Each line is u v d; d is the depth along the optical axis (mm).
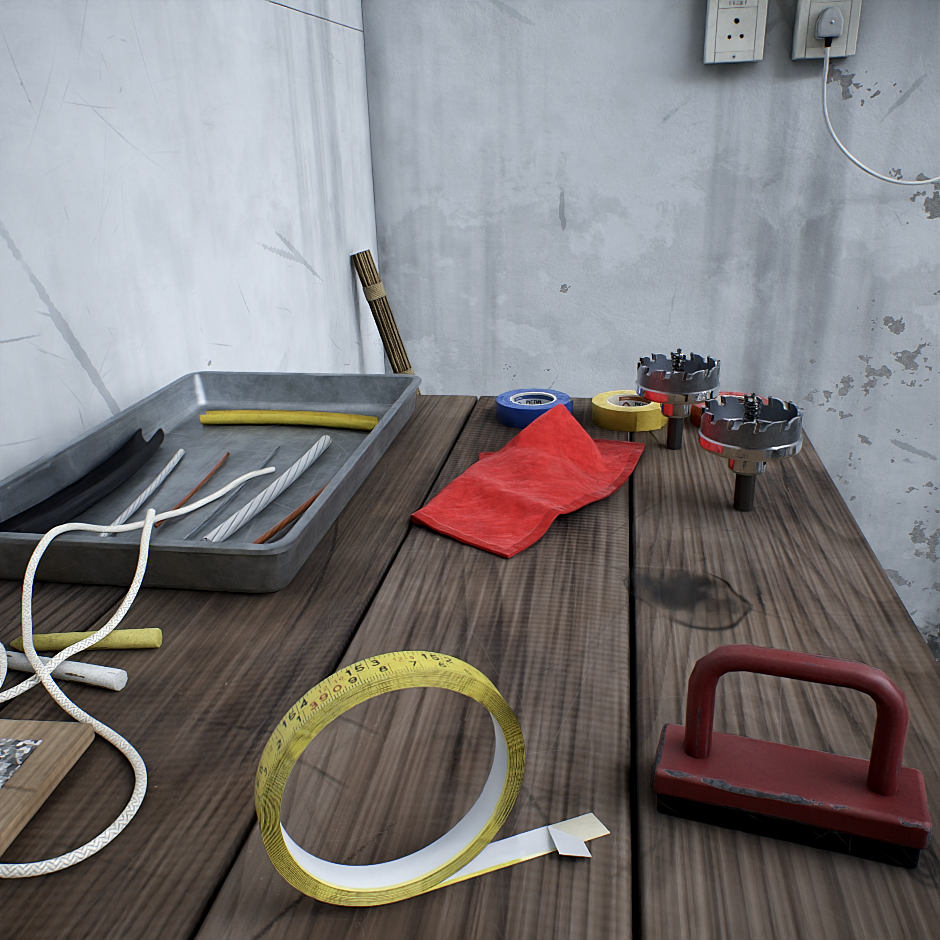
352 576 536
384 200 1698
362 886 306
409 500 642
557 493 610
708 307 1672
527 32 1557
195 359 1006
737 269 1639
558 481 624
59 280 761
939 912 302
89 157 798
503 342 1759
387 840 338
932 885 313
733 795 330
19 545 525
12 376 706
